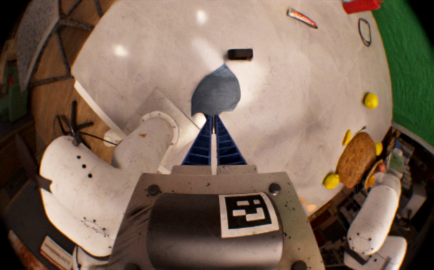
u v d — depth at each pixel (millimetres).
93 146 1345
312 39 309
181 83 351
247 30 302
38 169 76
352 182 473
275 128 427
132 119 364
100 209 103
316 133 449
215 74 340
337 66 345
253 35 308
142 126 286
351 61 333
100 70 301
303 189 576
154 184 61
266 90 375
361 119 446
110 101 346
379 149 482
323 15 266
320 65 346
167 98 352
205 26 292
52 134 1183
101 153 1394
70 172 95
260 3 265
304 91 381
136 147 209
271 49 326
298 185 557
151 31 281
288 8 268
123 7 230
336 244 2446
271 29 301
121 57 298
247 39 313
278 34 307
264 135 434
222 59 333
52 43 655
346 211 2222
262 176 69
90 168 118
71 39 756
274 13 279
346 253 112
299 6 262
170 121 368
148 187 60
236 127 415
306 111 410
